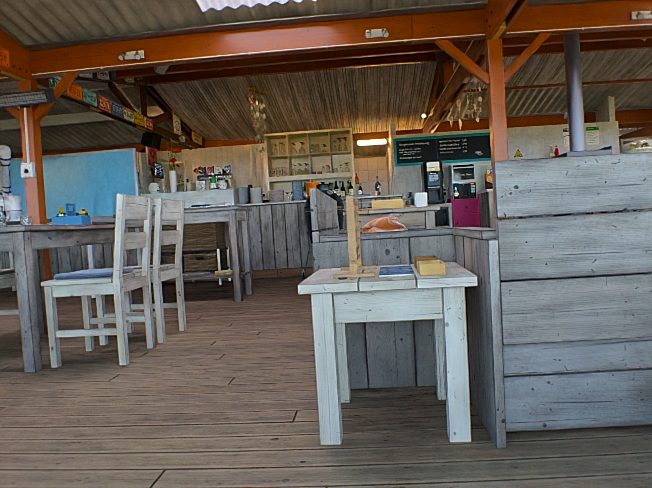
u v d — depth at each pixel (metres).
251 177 9.554
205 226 6.727
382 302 1.643
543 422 1.584
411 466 1.481
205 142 10.115
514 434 1.647
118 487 1.445
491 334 1.549
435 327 1.997
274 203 7.179
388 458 1.540
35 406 2.197
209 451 1.664
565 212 1.513
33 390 2.434
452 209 8.697
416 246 2.161
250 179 9.557
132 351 3.166
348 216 1.710
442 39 4.536
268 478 1.460
